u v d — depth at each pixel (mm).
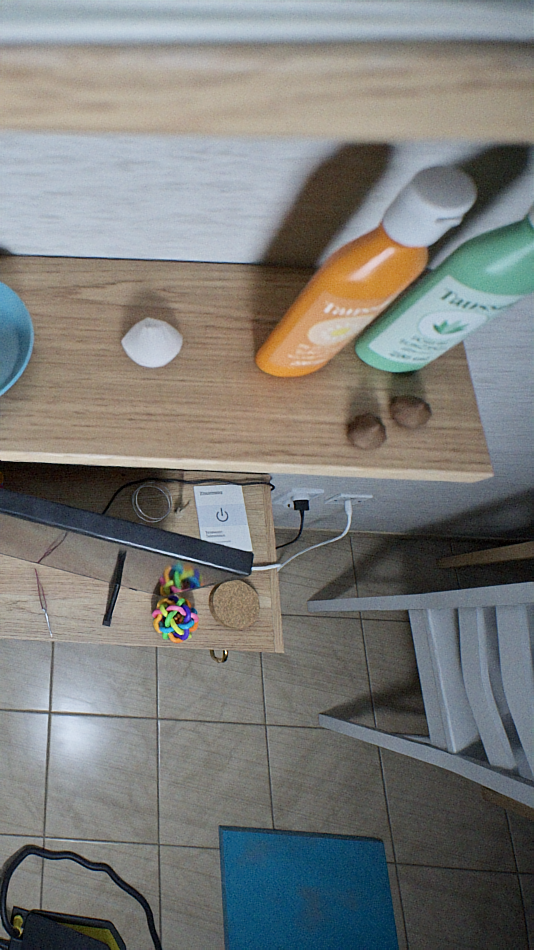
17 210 419
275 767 1441
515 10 111
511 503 1190
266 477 1056
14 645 1549
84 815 1410
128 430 413
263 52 119
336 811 1408
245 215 412
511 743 1047
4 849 1388
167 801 1418
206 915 1340
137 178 383
